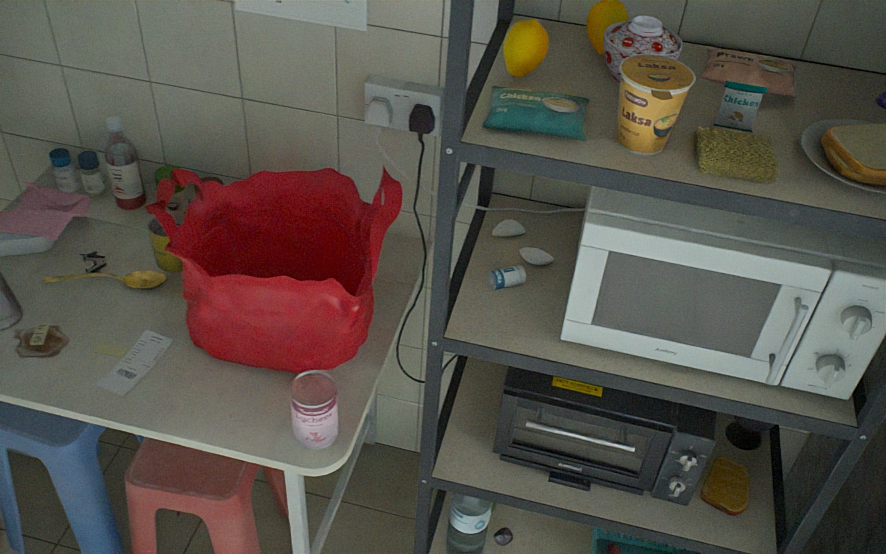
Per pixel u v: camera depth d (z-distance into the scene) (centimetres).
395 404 219.8
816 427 130.6
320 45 158.0
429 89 156.7
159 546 205.5
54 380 146.9
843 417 130.2
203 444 139.0
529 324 141.1
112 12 164.2
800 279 118.5
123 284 165.7
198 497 164.8
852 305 119.2
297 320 140.0
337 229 159.4
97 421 142.2
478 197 167.0
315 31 156.4
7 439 174.9
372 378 151.5
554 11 143.3
